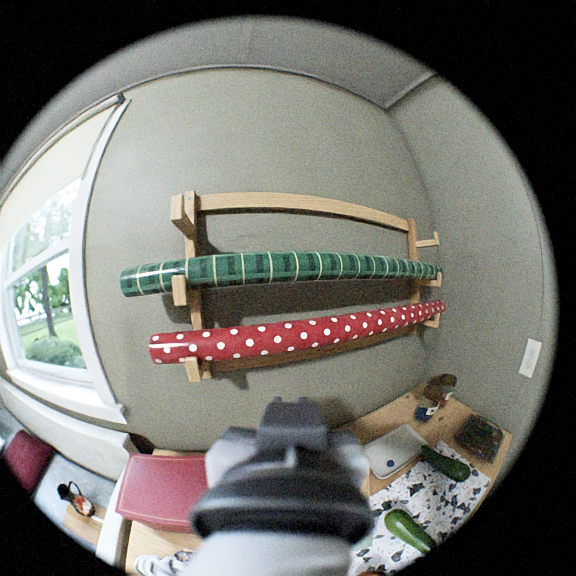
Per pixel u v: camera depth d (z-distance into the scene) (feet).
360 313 0.949
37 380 0.810
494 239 0.471
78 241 0.758
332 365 1.286
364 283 1.218
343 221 1.110
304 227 1.074
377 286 1.246
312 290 1.153
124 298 0.952
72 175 0.547
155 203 0.884
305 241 1.091
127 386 1.042
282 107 0.836
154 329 1.022
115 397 1.029
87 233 0.800
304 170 0.999
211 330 0.828
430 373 1.567
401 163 1.106
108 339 0.966
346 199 1.085
